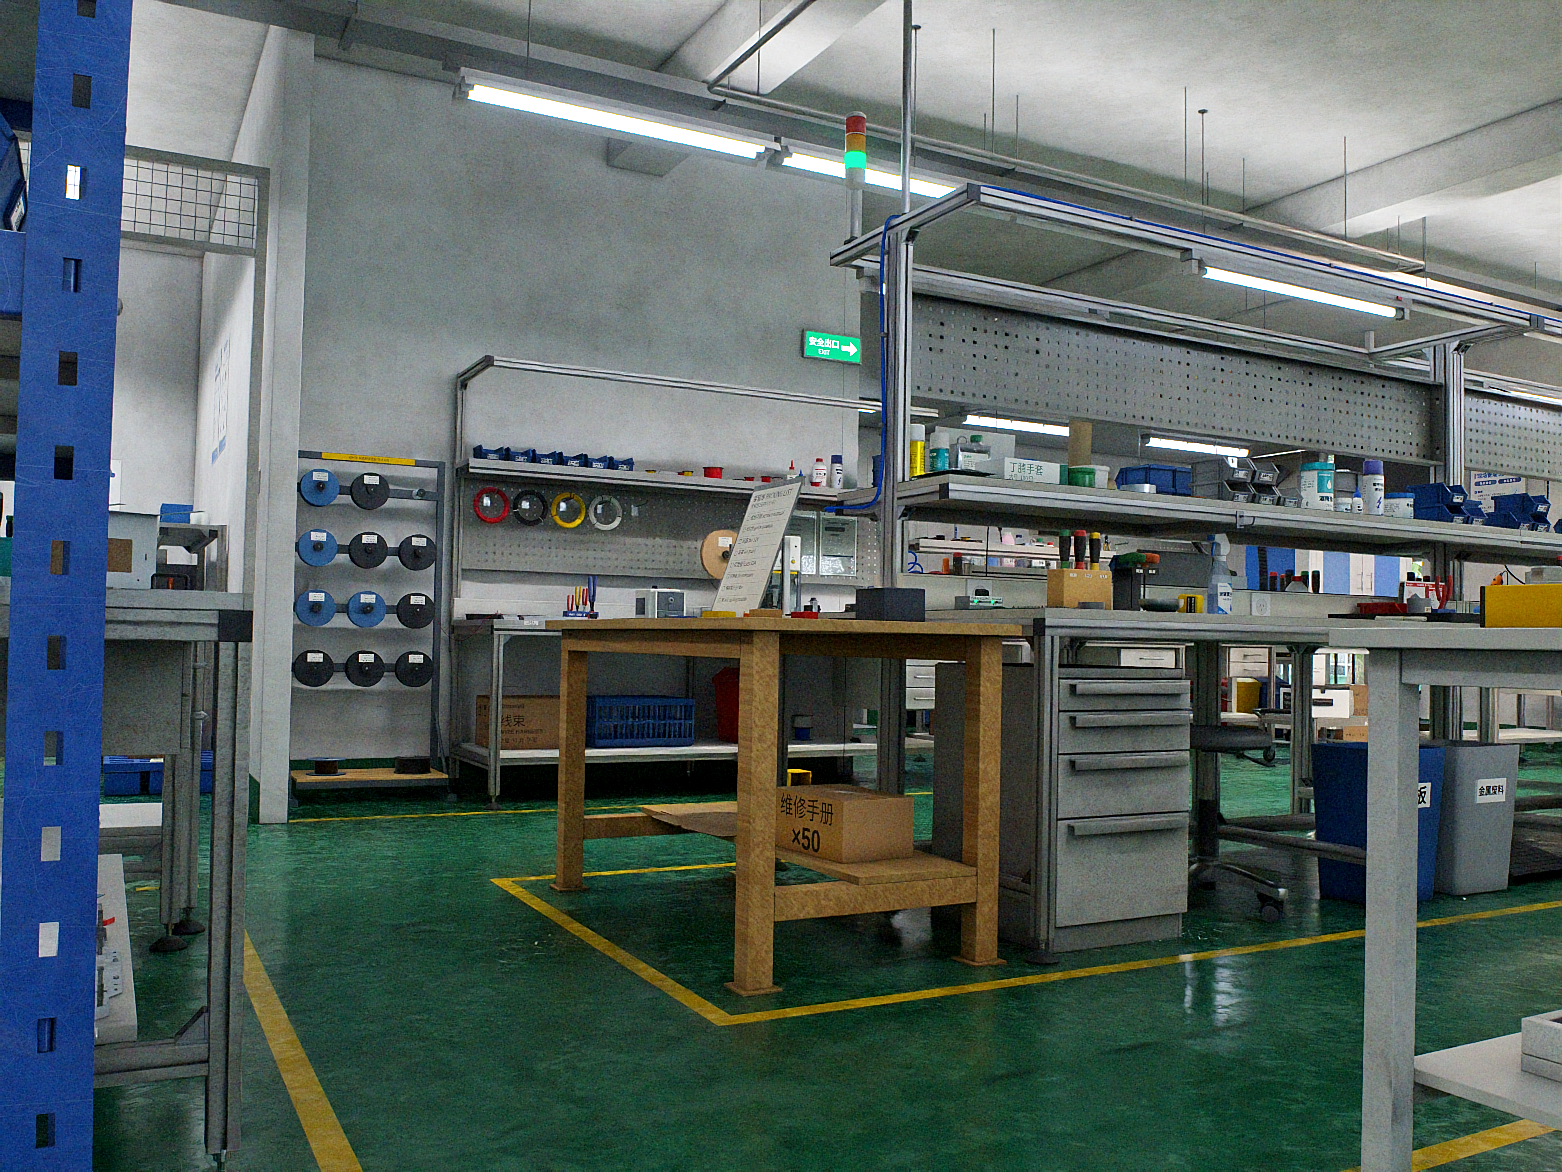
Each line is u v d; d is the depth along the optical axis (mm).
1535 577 1428
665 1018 2415
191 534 6537
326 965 2740
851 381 7010
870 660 6333
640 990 2605
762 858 2618
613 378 5816
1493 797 3795
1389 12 5126
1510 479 10311
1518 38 5301
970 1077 2114
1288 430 4290
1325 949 3055
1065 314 3784
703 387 6024
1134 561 3438
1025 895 2936
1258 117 6203
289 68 4822
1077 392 3864
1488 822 3789
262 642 4792
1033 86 5928
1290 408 4297
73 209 675
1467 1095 1387
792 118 5499
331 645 5723
